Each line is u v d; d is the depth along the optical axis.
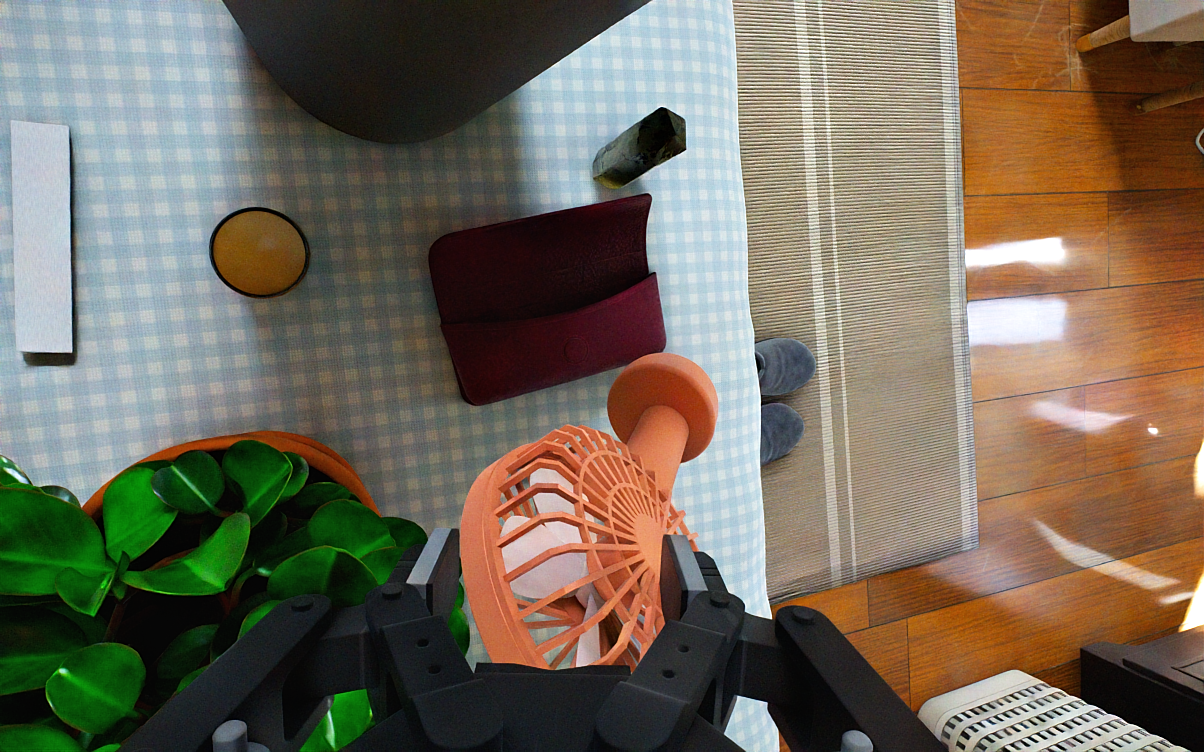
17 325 0.382
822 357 1.185
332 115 0.393
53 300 0.386
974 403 1.314
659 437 0.315
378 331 0.450
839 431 1.207
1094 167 1.375
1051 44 1.317
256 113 0.418
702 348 0.527
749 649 0.151
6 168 0.381
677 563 0.179
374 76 0.286
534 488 0.190
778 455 1.112
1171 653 1.372
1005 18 1.276
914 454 1.265
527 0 0.187
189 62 0.405
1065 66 1.332
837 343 1.193
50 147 0.382
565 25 0.212
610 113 0.491
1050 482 1.394
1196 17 1.128
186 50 0.405
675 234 0.514
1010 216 1.312
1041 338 1.360
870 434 1.230
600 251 0.483
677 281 0.516
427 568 0.170
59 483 0.398
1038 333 1.356
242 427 0.428
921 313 1.249
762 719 0.578
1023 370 1.350
